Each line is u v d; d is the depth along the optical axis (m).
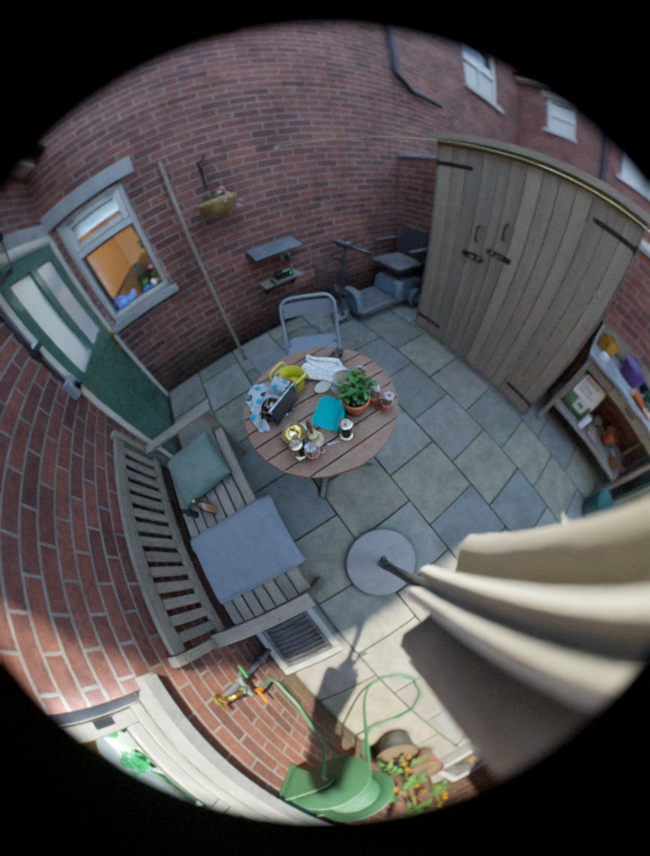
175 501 1.310
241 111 0.565
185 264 1.437
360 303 2.187
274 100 0.555
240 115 0.596
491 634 0.084
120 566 0.562
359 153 1.243
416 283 2.301
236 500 1.159
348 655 0.982
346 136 1.046
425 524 1.375
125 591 0.501
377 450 0.921
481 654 0.112
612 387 0.796
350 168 1.371
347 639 1.045
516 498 1.335
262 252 1.646
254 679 0.658
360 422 0.992
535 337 1.196
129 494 0.821
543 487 1.321
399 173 1.557
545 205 0.531
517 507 1.300
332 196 1.583
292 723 0.490
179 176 0.828
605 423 1.163
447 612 0.148
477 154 0.593
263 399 1.081
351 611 1.146
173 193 0.890
